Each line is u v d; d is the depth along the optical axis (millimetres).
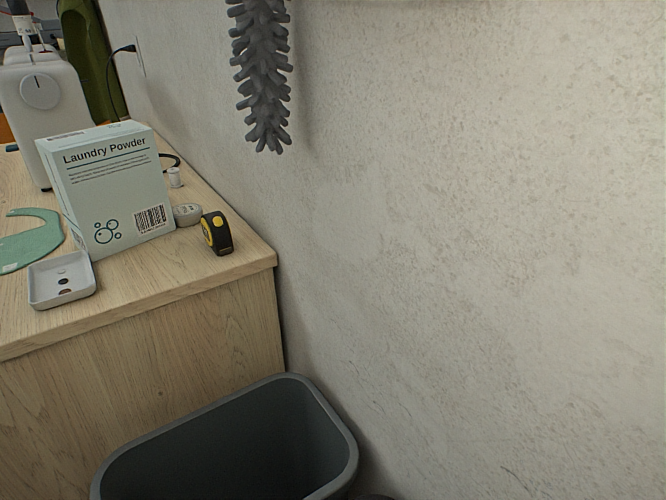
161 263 743
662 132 219
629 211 244
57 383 658
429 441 514
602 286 271
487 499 448
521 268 321
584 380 303
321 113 499
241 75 471
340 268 578
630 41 219
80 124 987
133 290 678
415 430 535
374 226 475
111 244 762
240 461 798
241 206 879
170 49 983
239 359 839
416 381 498
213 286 722
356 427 703
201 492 774
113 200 736
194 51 836
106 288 684
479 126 314
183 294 698
